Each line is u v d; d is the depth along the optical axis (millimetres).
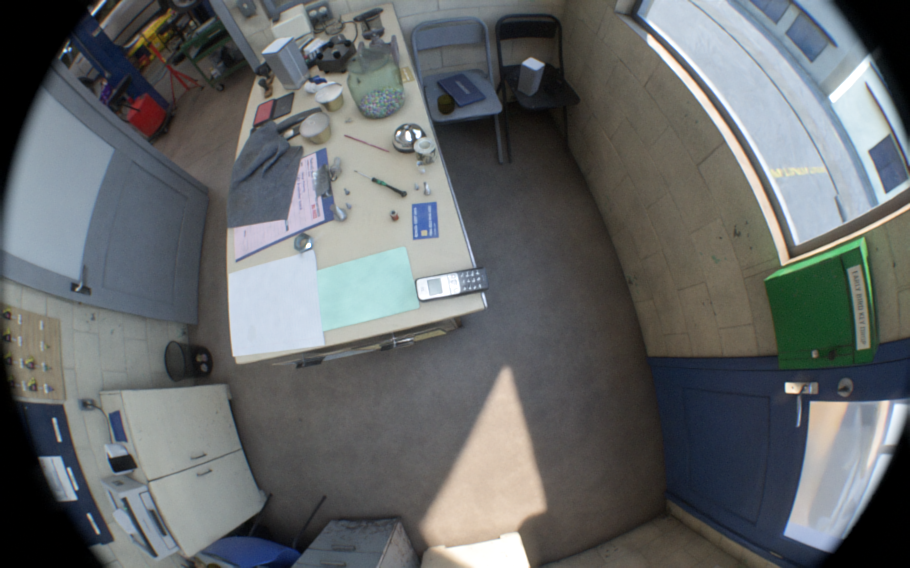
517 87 1298
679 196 943
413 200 641
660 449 1299
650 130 966
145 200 1027
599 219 1615
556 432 1357
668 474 1217
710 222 815
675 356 1173
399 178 655
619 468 1288
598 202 1605
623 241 1462
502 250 1575
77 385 399
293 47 608
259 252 619
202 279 1554
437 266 607
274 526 1170
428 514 1249
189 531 514
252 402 1381
